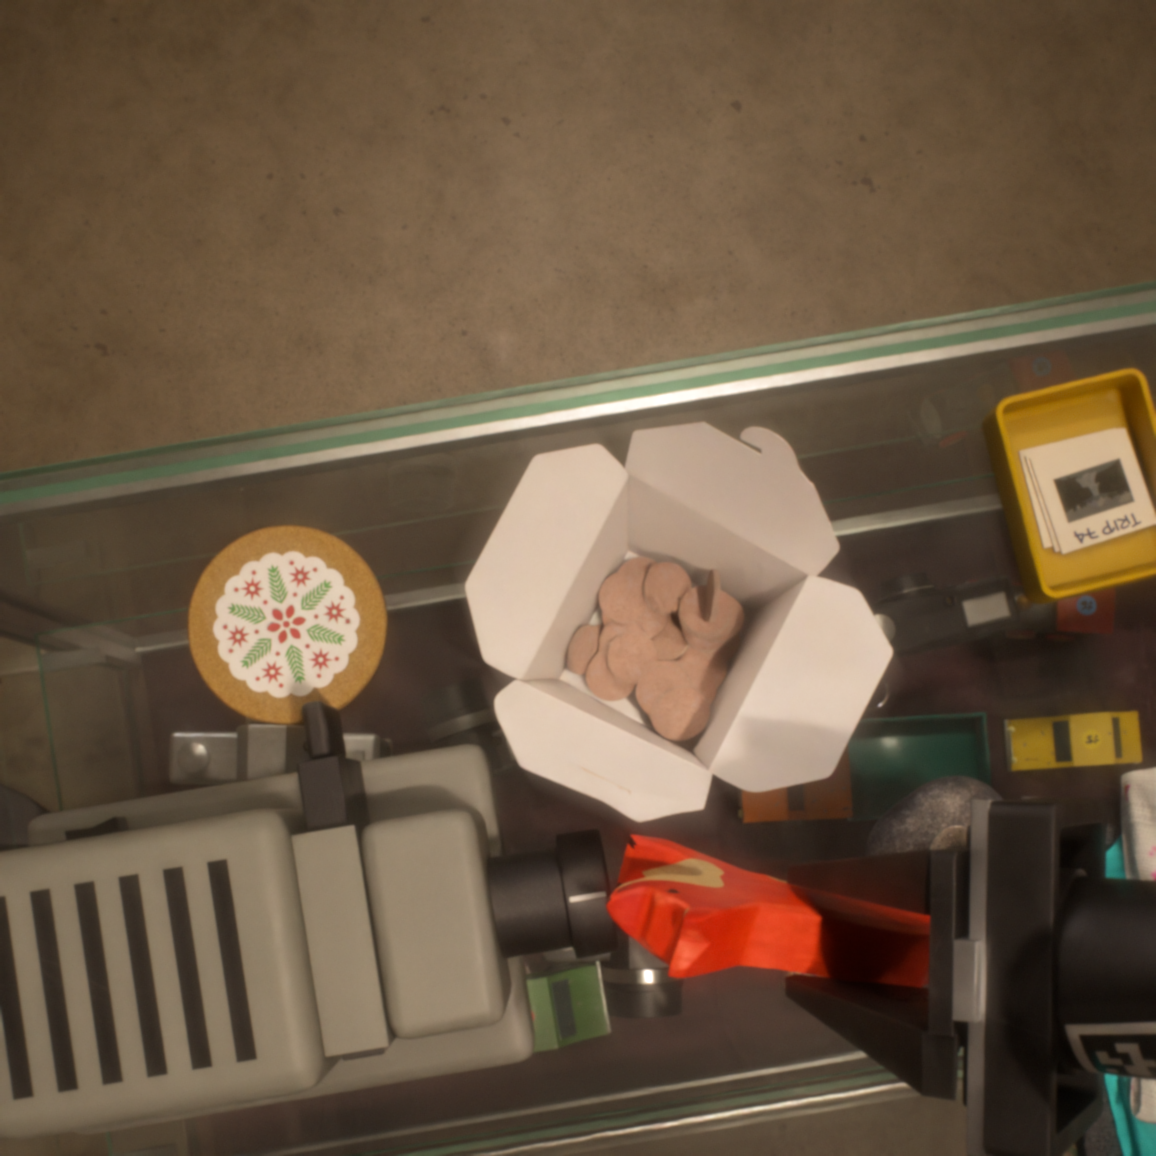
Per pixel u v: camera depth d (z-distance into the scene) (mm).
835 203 1694
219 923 560
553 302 1689
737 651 693
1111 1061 390
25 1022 559
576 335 1687
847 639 598
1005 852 394
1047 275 1687
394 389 1684
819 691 596
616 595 680
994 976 395
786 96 1702
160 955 560
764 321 1686
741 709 613
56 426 1684
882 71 1703
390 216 1696
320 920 570
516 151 1700
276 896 562
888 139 1698
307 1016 562
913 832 670
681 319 1687
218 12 1712
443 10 1711
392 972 569
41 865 563
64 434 1684
